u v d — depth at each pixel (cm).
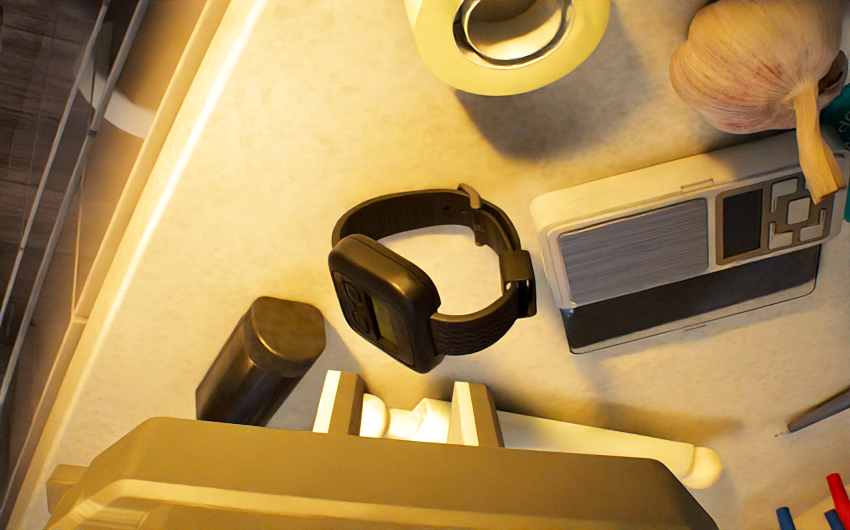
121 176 40.8
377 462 16.3
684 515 15.6
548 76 28.5
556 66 28.3
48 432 46.0
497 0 28.3
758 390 50.7
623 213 34.4
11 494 58.2
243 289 37.1
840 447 59.2
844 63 28.9
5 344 75.7
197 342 39.3
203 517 14.7
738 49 27.0
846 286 44.0
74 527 15.1
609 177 35.2
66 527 15.2
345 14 27.9
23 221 83.0
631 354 45.5
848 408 52.5
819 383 51.4
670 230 35.4
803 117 27.4
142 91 40.7
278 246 35.5
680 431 52.9
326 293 38.1
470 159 33.5
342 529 14.8
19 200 91.9
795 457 59.1
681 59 29.0
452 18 26.3
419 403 45.8
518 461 16.8
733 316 44.3
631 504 15.7
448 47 27.1
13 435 59.5
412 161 33.1
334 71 29.5
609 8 26.8
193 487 15.0
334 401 21.4
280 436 16.8
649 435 52.6
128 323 37.6
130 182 39.2
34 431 52.8
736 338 46.0
